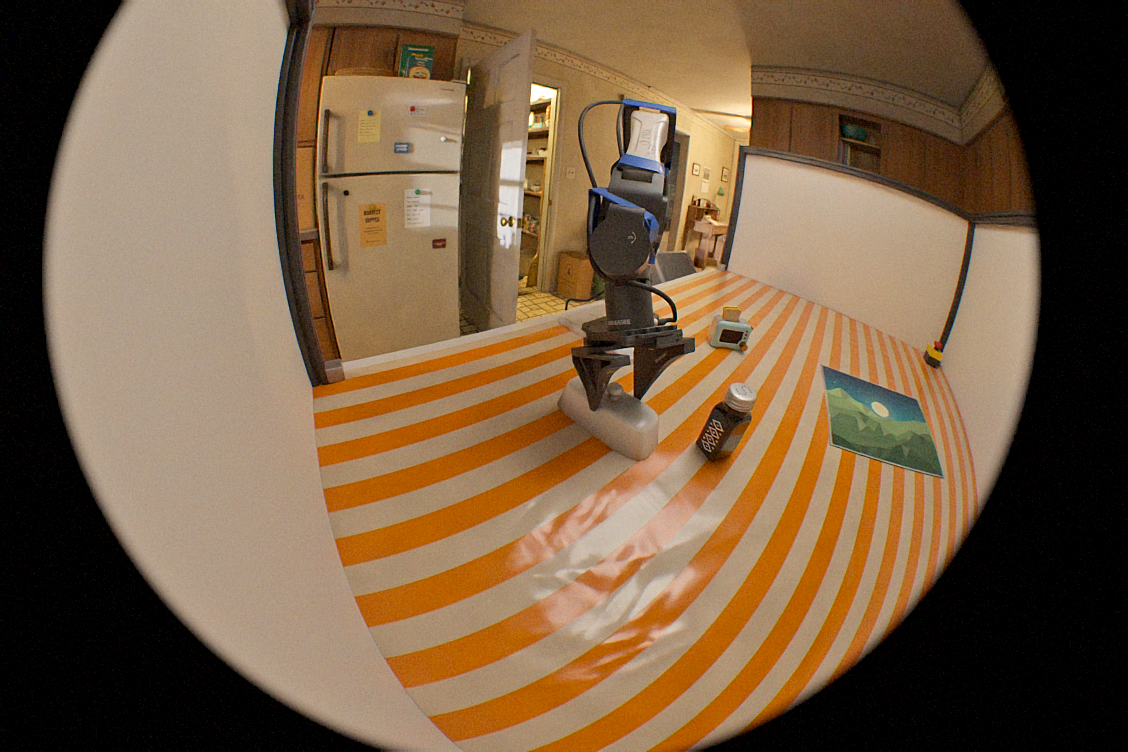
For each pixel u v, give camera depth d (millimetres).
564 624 141
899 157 1009
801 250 946
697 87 2820
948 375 296
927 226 457
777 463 293
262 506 90
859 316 748
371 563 169
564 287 3146
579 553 215
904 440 222
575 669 95
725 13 1229
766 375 498
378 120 1237
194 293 88
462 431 365
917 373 387
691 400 444
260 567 51
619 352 553
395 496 252
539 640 125
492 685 75
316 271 1380
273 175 278
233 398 111
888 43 540
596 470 320
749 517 226
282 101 251
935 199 397
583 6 1574
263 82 180
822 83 1380
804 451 300
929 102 594
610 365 290
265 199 247
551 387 471
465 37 1912
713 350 595
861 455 247
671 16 1483
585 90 2718
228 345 123
